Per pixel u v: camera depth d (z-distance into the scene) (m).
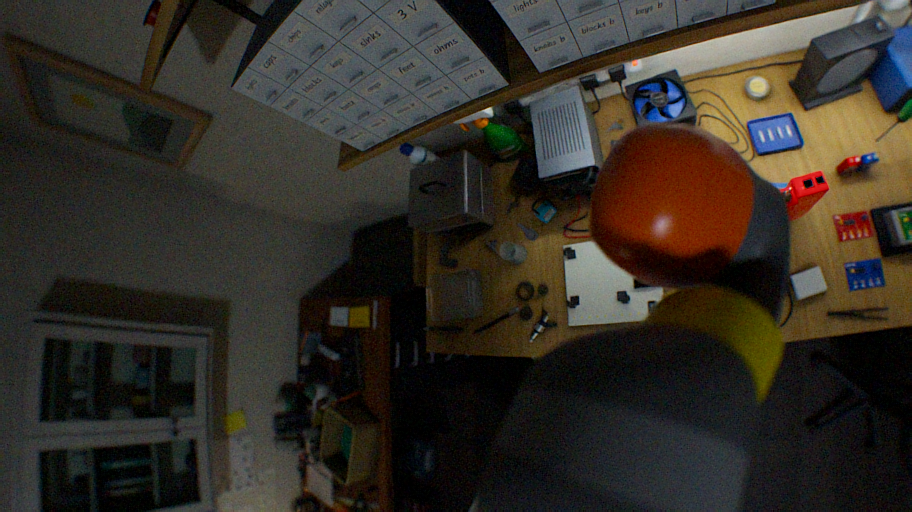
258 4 0.428
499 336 0.744
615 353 0.129
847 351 0.735
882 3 0.268
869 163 0.323
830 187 0.387
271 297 1.408
